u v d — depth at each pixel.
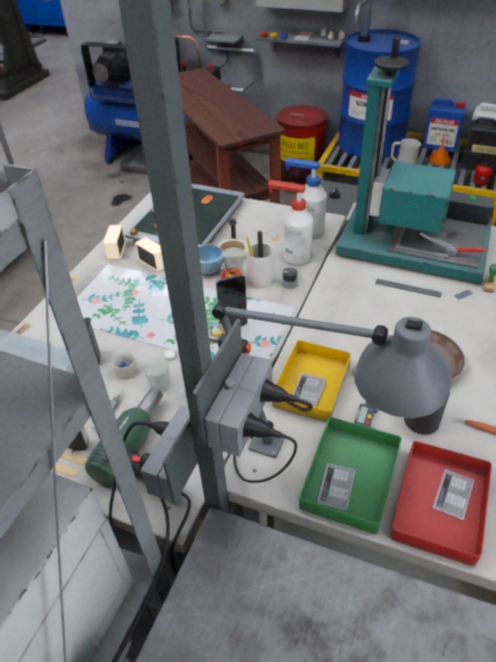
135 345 1.437
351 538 1.010
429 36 3.031
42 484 0.762
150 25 0.479
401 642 0.862
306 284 1.588
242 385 0.857
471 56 3.016
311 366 1.289
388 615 0.892
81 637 0.824
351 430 1.139
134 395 1.316
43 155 4.044
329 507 1.032
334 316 1.413
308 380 1.250
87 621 0.831
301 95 3.528
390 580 0.933
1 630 0.627
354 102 3.015
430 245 1.540
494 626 0.872
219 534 1.005
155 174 0.585
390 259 1.528
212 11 3.386
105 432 0.689
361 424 1.151
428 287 1.481
